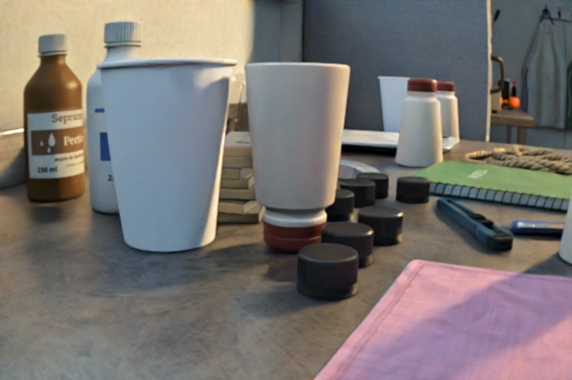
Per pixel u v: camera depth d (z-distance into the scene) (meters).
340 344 0.203
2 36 0.457
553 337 0.190
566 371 0.160
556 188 0.460
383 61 1.193
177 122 0.288
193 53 0.826
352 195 0.390
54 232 0.339
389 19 1.168
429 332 0.206
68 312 0.218
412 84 0.634
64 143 0.421
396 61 1.181
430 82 0.627
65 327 0.203
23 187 0.487
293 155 0.289
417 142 0.633
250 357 0.191
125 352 0.188
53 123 0.412
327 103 0.286
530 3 3.883
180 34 0.784
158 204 0.299
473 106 1.133
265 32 1.066
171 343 0.199
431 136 0.632
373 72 1.207
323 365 0.186
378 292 0.256
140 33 0.390
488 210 0.423
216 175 0.321
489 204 0.445
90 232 0.344
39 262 0.278
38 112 0.406
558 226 0.340
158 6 0.721
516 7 3.945
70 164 0.429
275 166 0.294
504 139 4.216
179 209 0.303
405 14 1.151
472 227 0.356
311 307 0.238
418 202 0.444
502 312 0.221
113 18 0.633
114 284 0.256
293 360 0.190
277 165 0.293
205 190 0.312
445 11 1.114
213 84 0.296
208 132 0.303
